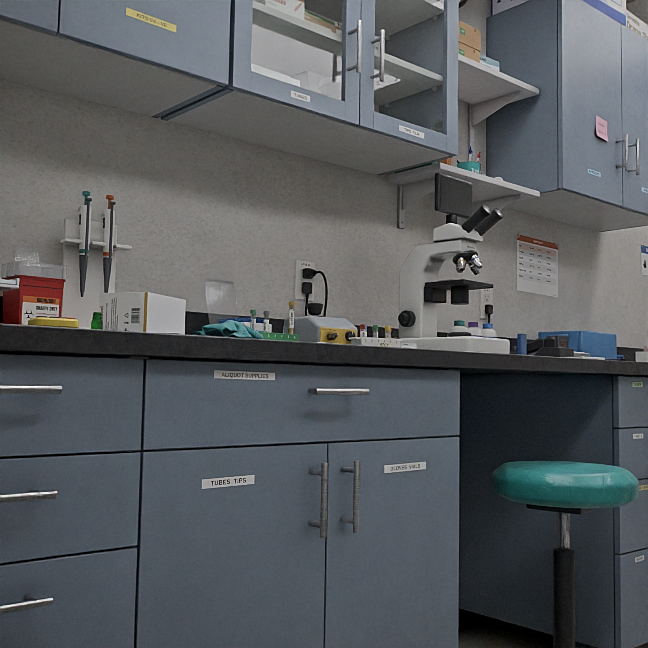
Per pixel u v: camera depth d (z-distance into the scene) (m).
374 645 1.620
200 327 2.098
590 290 3.415
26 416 1.180
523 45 2.883
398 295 2.636
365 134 2.173
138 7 1.689
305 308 2.355
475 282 2.260
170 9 1.740
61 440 1.213
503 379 2.590
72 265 1.833
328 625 1.543
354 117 2.091
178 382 1.351
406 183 2.622
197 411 1.373
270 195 2.305
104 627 1.245
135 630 1.284
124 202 2.001
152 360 1.321
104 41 1.634
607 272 3.514
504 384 2.586
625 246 3.627
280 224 2.324
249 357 1.419
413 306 2.381
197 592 1.356
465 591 2.649
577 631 2.340
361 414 1.626
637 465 2.345
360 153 2.355
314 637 1.519
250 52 1.877
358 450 1.616
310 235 2.397
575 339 2.901
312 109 1.996
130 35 1.673
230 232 2.207
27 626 1.167
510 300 3.038
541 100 2.811
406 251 2.671
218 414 1.400
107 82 1.825
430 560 1.741
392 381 1.689
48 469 1.198
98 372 1.258
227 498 1.405
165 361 1.336
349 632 1.577
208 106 1.973
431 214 2.762
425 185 2.576
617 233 3.586
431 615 1.735
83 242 1.809
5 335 1.141
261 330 1.986
